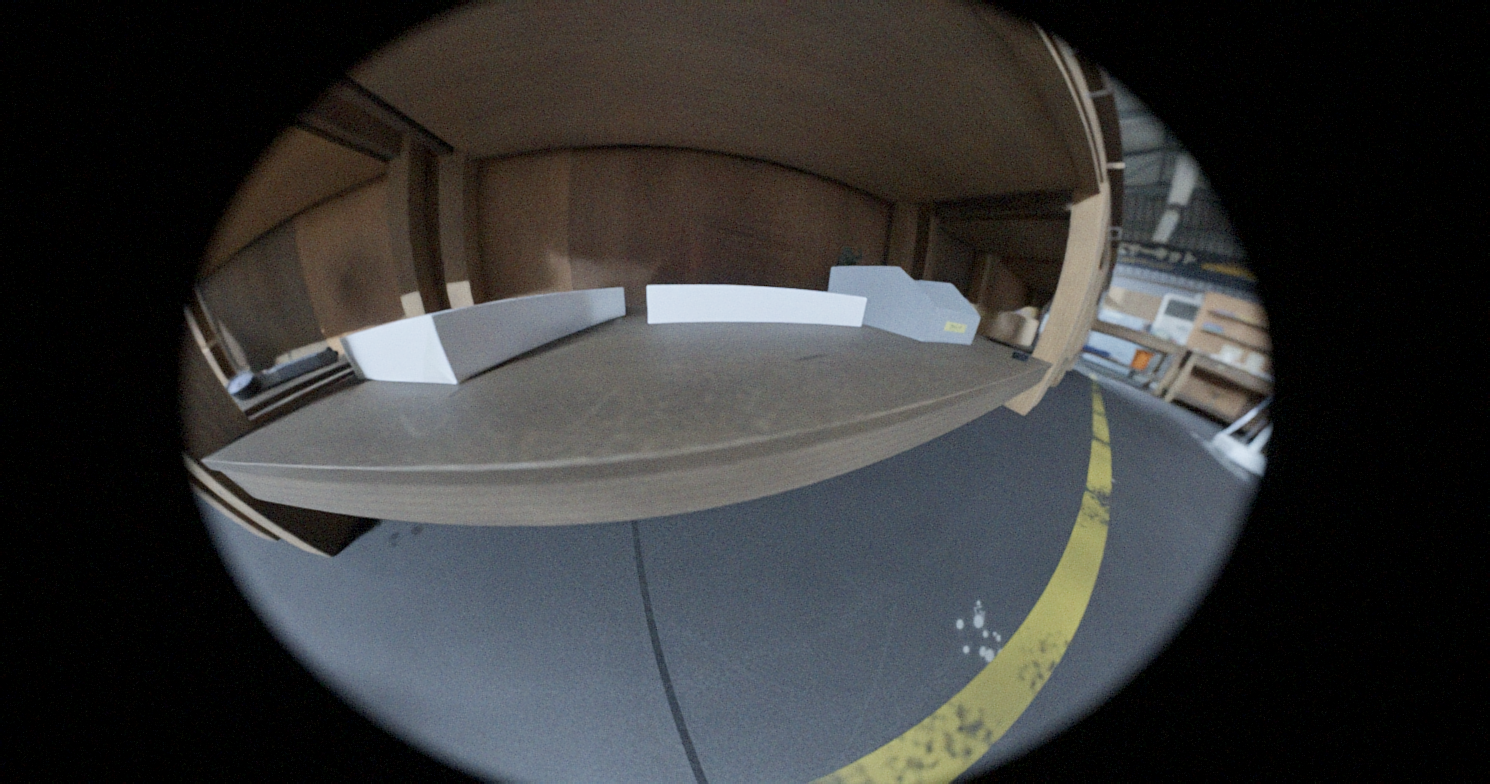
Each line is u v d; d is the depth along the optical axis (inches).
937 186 12.81
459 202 8.92
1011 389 7.57
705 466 3.03
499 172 10.11
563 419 3.20
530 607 3.43
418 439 2.22
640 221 17.23
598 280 19.21
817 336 9.29
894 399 4.15
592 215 15.62
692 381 4.66
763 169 16.55
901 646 2.61
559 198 13.70
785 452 3.68
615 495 3.18
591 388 4.23
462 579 3.43
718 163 15.39
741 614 4.17
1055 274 23.16
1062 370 19.83
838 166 14.09
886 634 3.07
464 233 10.71
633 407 3.65
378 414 2.54
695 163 14.96
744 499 4.20
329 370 5.15
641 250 18.84
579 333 9.10
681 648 3.15
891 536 6.26
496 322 5.16
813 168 15.29
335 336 9.44
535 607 3.48
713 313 11.32
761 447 3.13
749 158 14.86
